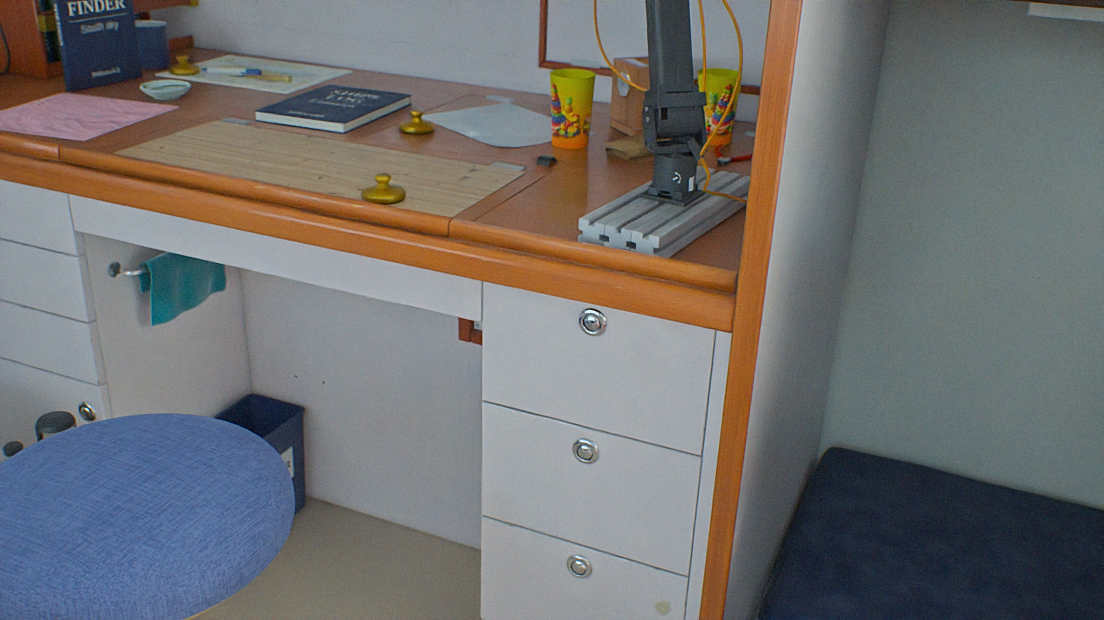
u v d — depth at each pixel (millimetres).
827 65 1339
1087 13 1375
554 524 1544
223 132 1860
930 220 1930
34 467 1300
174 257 1881
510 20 2198
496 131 1932
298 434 2184
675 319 1302
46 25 2130
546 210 1540
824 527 1870
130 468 1294
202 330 2075
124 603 1146
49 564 1153
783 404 1584
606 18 2108
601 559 1532
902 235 1961
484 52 2250
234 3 2467
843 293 2046
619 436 1441
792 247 1371
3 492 1262
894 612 1668
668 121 1432
